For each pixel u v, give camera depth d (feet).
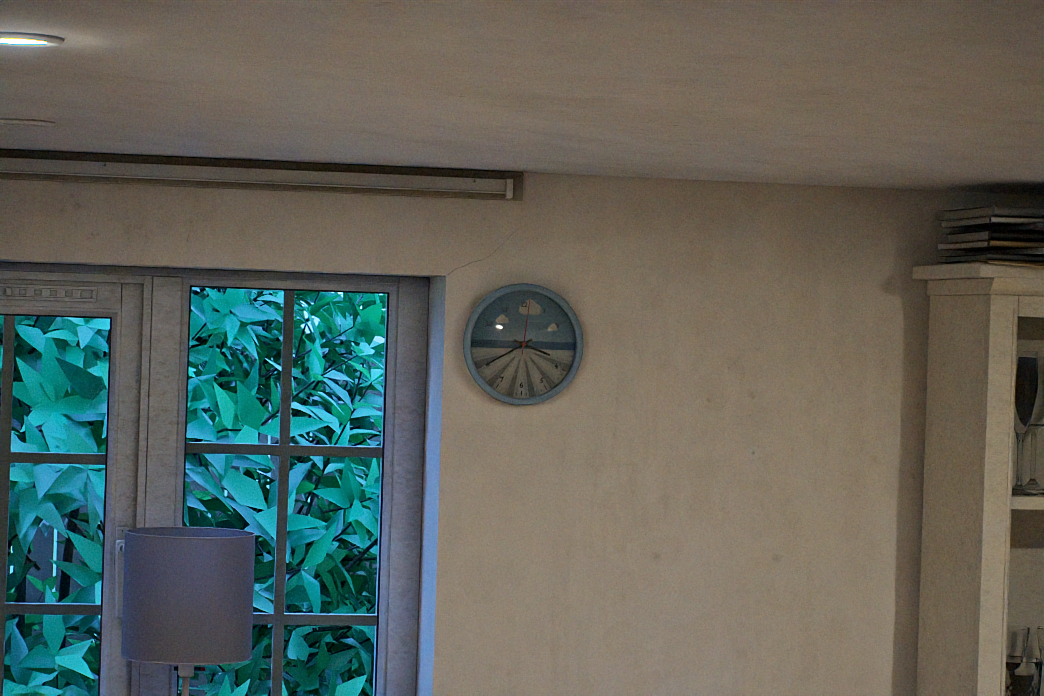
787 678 13.659
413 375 13.840
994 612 12.849
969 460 13.041
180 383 13.630
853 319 13.699
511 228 13.359
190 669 13.161
